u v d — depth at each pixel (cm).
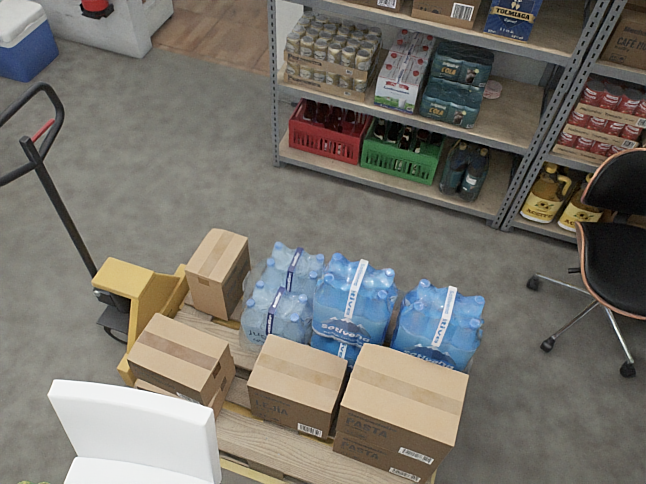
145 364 186.2
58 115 170.2
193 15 397.8
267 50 377.1
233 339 229.5
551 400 236.2
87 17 328.5
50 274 260.4
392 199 300.8
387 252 279.0
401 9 222.3
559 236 281.2
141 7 347.3
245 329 212.6
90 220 281.0
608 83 222.8
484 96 267.1
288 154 303.3
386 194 302.8
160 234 278.0
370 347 178.5
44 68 352.4
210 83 352.4
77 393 132.6
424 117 255.6
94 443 146.0
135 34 349.5
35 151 164.0
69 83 344.8
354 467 201.3
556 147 244.1
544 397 236.8
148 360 187.2
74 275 260.8
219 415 210.1
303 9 280.9
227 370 203.3
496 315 260.1
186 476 152.3
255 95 347.6
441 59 246.4
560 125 231.8
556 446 224.4
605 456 223.0
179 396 196.1
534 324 258.3
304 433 213.6
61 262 264.8
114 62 360.0
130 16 339.2
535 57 212.9
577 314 248.1
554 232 280.2
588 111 225.6
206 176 303.6
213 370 187.2
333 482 197.8
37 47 341.3
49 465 209.6
